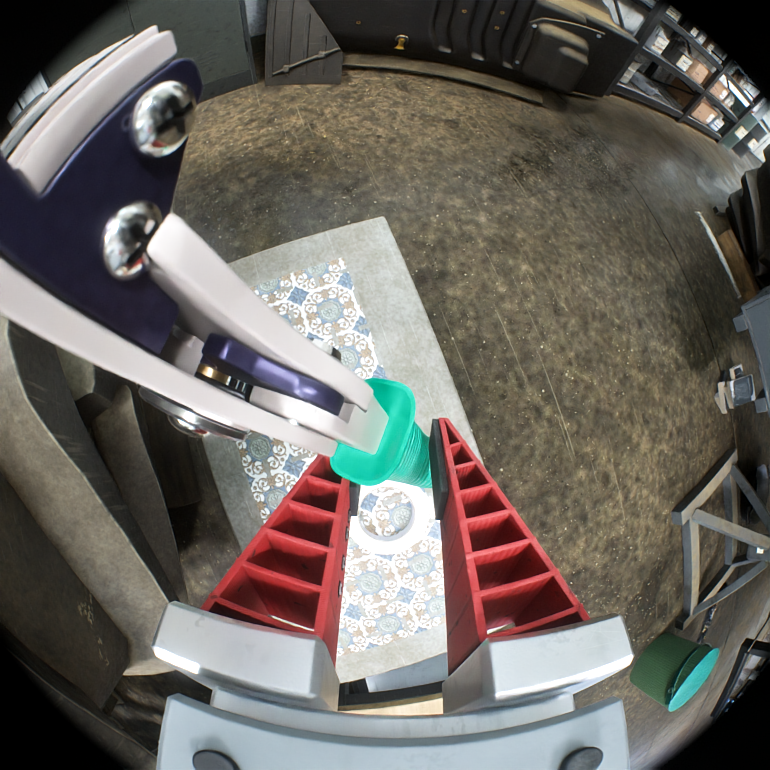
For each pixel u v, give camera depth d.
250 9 0.845
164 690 0.641
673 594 0.877
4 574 0.075
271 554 0.067
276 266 0.422
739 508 0.980
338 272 0.428
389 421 0.074
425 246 1.005
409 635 0.355
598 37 0.673
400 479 0.101
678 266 1.149
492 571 0.068
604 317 1.033
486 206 1.061
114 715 0.517
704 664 0.500
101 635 0.163
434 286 0.983
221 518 0.811
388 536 0.377
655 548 0.907
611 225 1.125
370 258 0.437
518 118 1.198
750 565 0.935
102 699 0.108
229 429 0.054
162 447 0.715
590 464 0.936
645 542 0.907
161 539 0.437
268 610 0.066
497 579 0.071
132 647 0.211
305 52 0.964
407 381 0.412
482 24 0.847
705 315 1.123
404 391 0.071
